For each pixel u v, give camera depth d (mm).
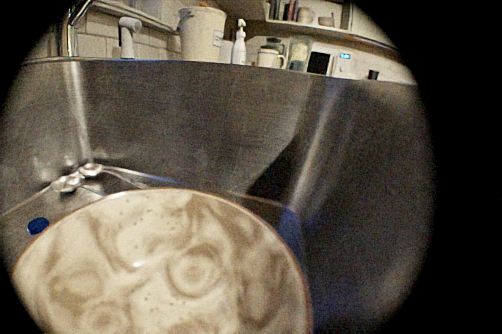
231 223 146
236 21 1901
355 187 155
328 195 208
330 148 231
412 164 94
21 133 244
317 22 1705
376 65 1715
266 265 119
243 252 136
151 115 319
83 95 323
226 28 1609
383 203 114
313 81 239
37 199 275
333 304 139
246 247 135
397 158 109
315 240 212
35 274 91
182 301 131
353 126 181
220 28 667
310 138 263
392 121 119
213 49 692
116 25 520
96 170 360
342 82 214
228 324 117
